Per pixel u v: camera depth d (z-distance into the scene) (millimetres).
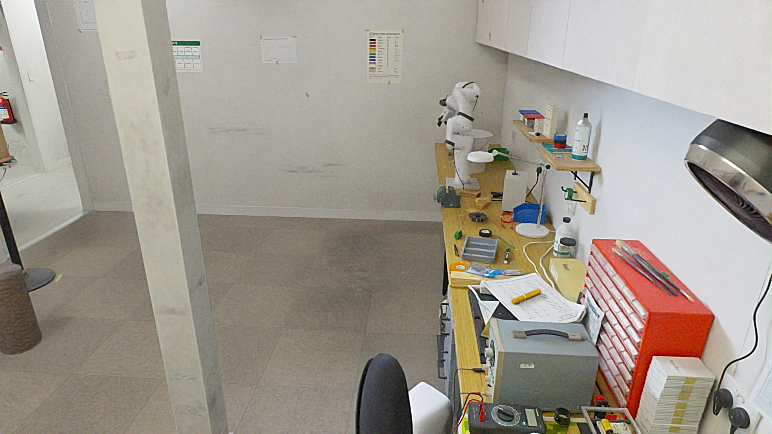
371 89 4142
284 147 4390
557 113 2306
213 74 4200
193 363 1748
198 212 4682
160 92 1422
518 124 2680
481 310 1734
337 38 4013
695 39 770
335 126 4283
